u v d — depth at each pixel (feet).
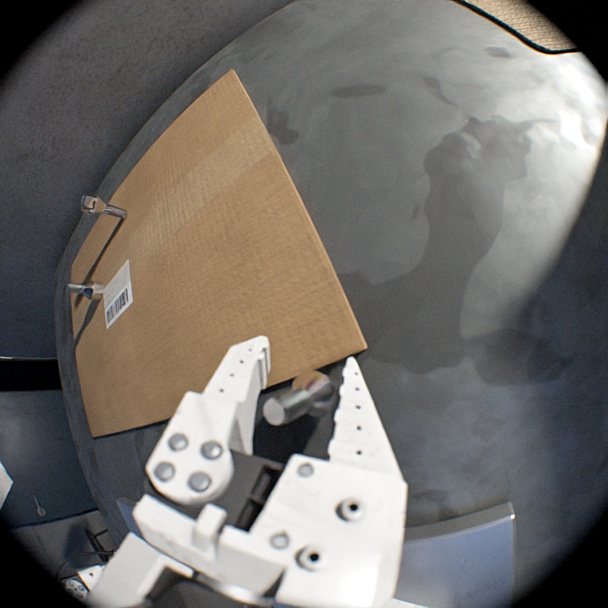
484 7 0.297
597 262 0.250
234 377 0.333
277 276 0.506
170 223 0.696
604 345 0.233
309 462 0.205
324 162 0.500
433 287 0.390
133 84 0.782
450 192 0.384
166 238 0.696
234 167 0.597
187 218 0.658
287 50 0.598
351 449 0.238
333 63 0.515
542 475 0.255
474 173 0.364
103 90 0.722
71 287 0.772
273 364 0.493
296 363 0.471
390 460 0.223
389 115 0.441
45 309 1.898
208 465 0.184
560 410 0.264
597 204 0.245
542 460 0.262
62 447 3.969
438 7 0.376
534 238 0.313
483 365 0.341
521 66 0.293
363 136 0.464
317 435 0.454
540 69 0.269
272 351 0.496
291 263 0.494
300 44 0.578
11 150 0.627
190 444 0.201
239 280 0.549
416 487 0.359
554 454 0.253
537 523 0.229
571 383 0.261
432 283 0.391
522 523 0.246
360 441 0.248
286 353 0.482
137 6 0.439
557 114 0.269
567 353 0.272
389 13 0.447
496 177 0.345
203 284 0.600
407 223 0.416
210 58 0.834
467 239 0.368
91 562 3.501
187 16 0.589
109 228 0.936
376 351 0.423
